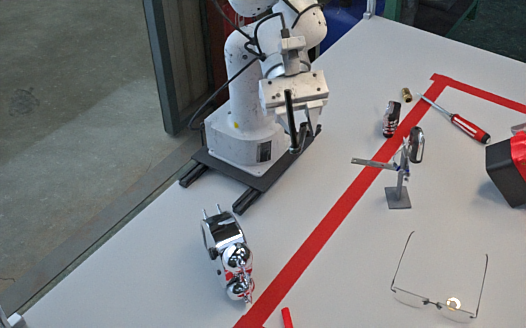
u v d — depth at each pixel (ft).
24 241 6.836
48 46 10.123
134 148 8.203
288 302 3.089
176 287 3.122
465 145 4.185
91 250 6.789
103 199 7.420
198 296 3.087
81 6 11.293
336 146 4.097
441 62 5.043
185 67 8.444
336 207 3.642
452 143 4.195
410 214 3.631
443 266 3.331
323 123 4.291
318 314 3.043
